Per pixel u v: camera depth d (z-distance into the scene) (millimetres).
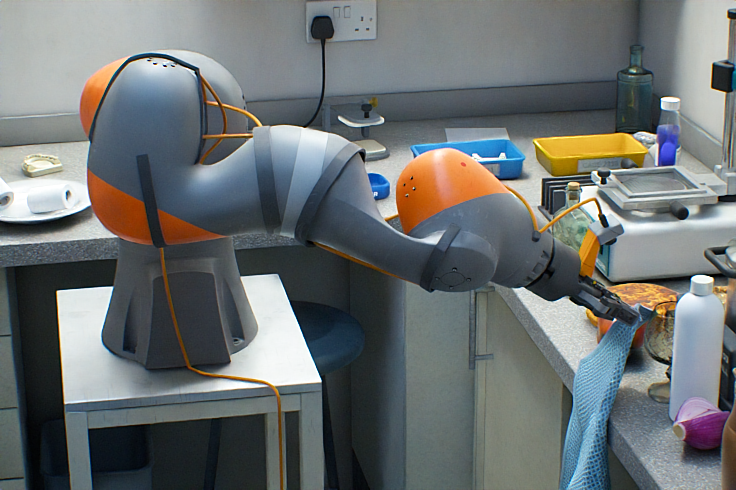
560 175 3221
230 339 2564
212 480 3322
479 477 3177
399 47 3549
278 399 2445
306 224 2069
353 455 3825
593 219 2736
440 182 2078
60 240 2921
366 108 3312
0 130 3433
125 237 2102
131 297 2549
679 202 2669
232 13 3456
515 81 3623
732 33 2700
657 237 2674
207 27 3456
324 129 3417
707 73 3273
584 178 3043
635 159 3236
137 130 2043
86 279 3587
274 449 2960
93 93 2431
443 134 3498
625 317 2241
